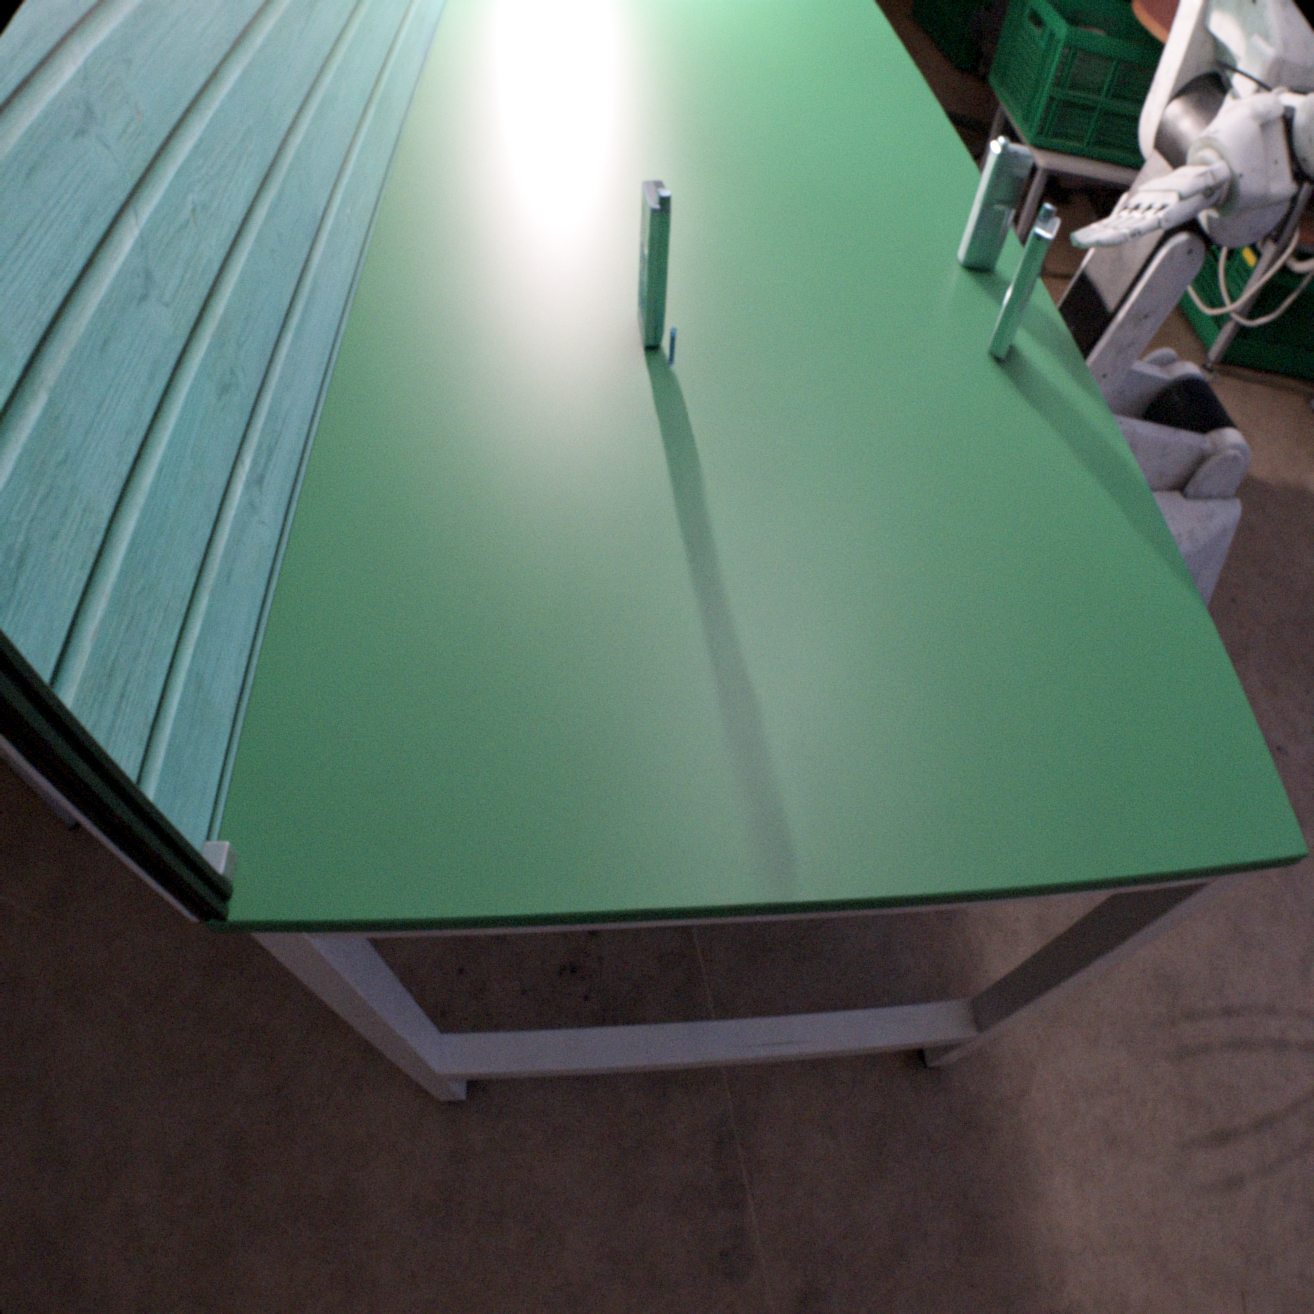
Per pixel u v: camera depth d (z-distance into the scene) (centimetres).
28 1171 96.3
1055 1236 102.8
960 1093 112.7
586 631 57.4
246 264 51.4
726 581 60.7
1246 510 183.5
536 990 116.9
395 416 67.8
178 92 40.4
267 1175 101.0
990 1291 99.2
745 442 68.8
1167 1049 116.7
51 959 112.2
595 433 68.2
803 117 103.7
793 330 77.7
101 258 34.5
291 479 60.8
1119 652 59.7
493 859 48.2
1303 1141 108.8
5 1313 84.5
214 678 47.7
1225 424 123.8
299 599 57.2
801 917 53.4
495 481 64.5
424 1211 100.8
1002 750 54.5
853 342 77.4
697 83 107.2
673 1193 104.3
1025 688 57.4
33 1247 91.0
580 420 68.9
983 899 50.4
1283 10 70.0
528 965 118.7
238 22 47.2
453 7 119.4
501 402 69.4
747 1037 94.5
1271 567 173.9
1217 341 206.6
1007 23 208.1
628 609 58.7
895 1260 101.1
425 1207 101.1
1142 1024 118.7
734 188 91.7
